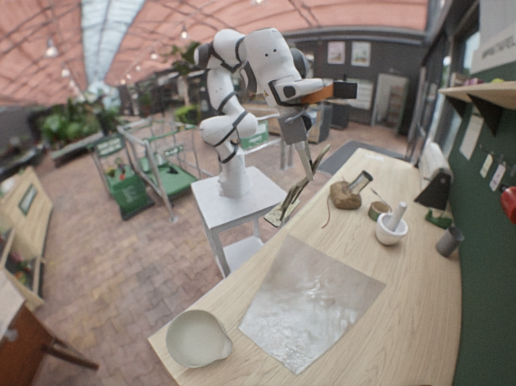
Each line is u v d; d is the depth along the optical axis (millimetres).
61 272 1166
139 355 759
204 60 580
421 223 626
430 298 351
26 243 991
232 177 818
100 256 1450
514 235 188
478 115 502
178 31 7003
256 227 1415
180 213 2101
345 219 696
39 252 1178
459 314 271
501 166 273
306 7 4234
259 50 288
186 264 1484
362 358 271
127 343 810
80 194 2512
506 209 185
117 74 15977
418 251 509
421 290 383
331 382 238
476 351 133
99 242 1613
